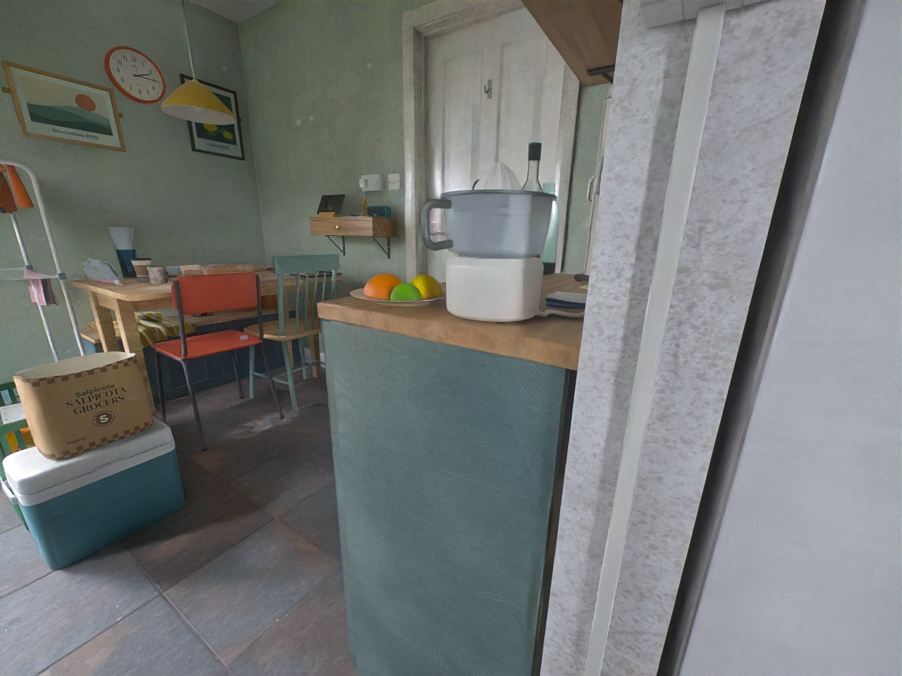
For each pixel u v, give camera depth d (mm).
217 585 1074
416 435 538
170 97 1718
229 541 1227
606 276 327
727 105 259
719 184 271
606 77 733
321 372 2743
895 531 276
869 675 305
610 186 309
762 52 244
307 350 2894
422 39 1863
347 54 2071
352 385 590
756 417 306
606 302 332
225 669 870
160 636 936
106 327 1860
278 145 2550
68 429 1091
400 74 1923
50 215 1918
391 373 536
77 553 1135
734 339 287
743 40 247
